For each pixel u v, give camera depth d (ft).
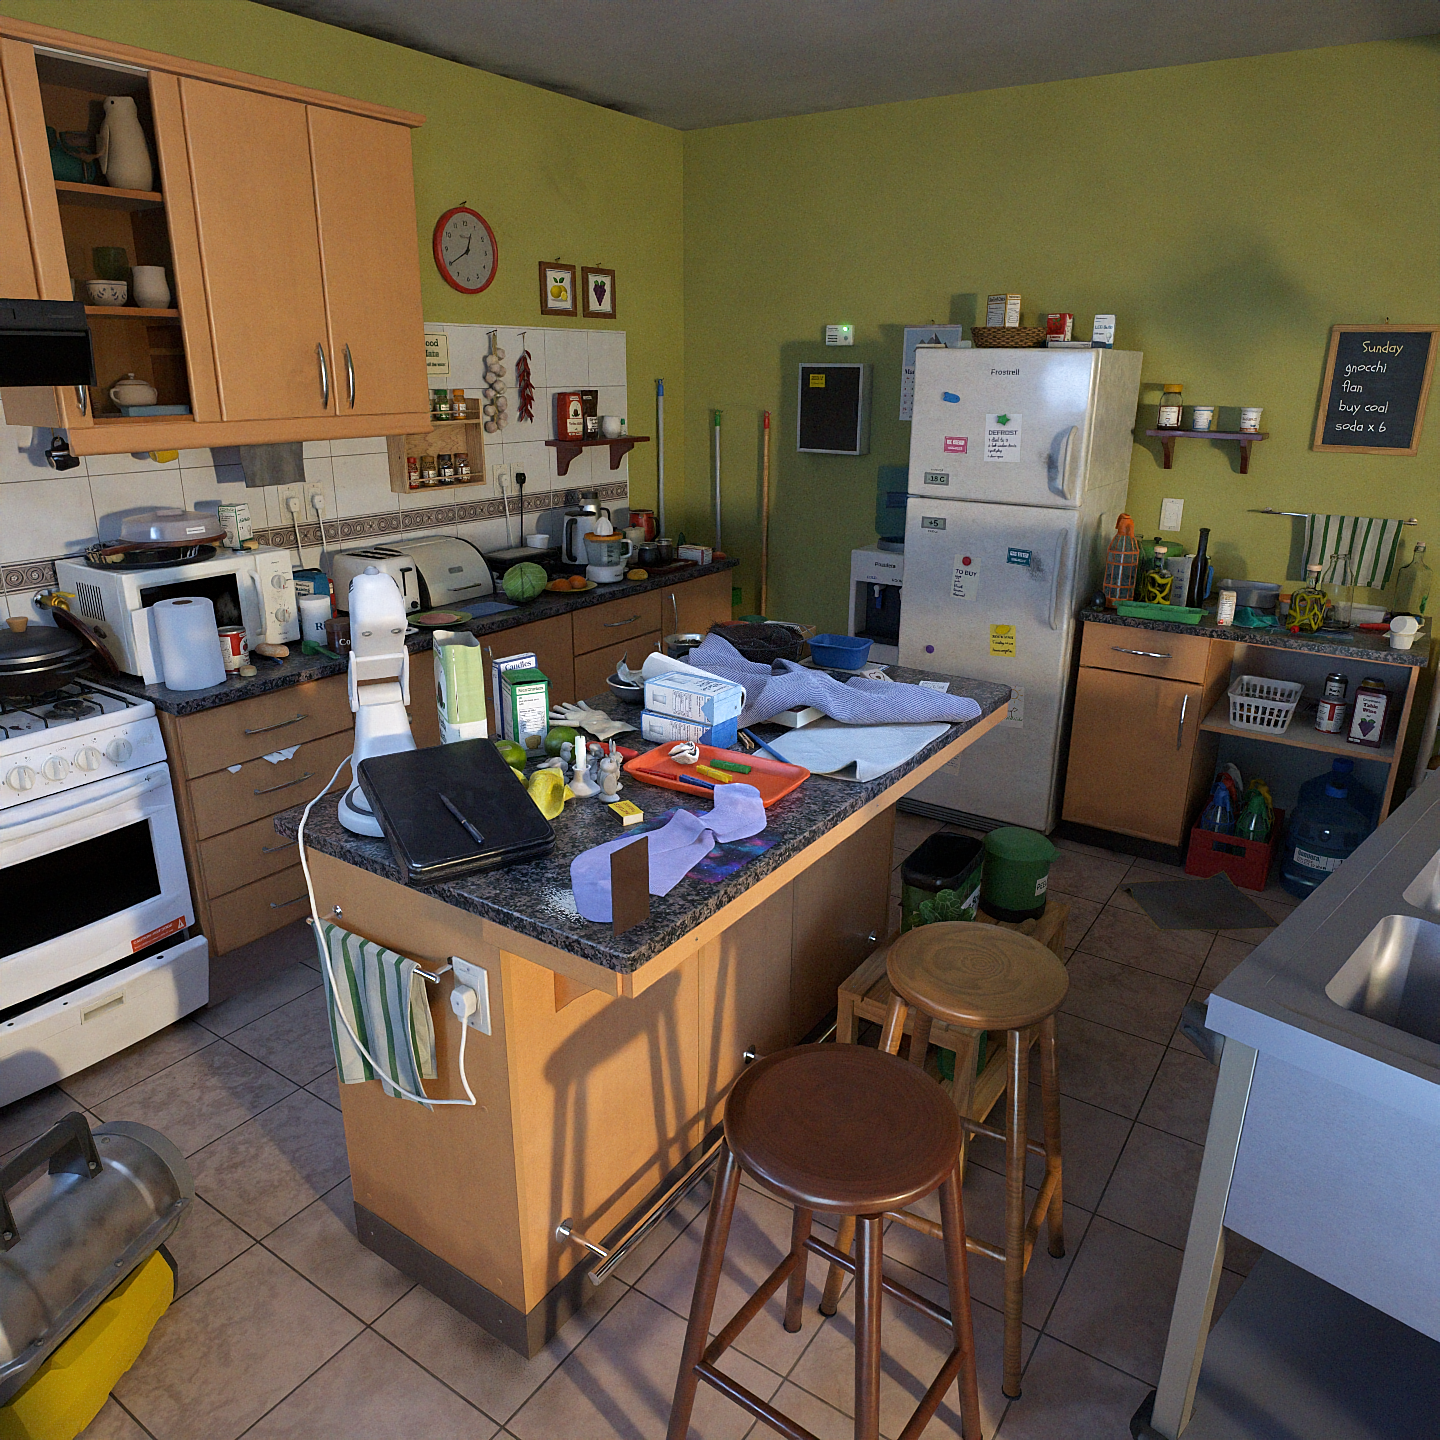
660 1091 6.478
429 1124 5.760
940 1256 6.515
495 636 10.744
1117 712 11.393
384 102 10.683
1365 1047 3.777
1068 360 10.548
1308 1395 4.925
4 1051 7.328
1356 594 11.477
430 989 5.414
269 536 10.484
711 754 6.502
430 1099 5.429
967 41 10.452
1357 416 11.015
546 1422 5.453
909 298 13.441
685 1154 6.889
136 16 8.607
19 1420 4.885
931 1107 4.635
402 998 5.261
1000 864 7.908
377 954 5.292
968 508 11.530
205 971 8.610
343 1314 6.068
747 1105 4.640
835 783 6.170
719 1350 5.127
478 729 6.147
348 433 9.928
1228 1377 5.020
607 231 13.748
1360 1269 3.947
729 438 15.488
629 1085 6.170
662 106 13.232
